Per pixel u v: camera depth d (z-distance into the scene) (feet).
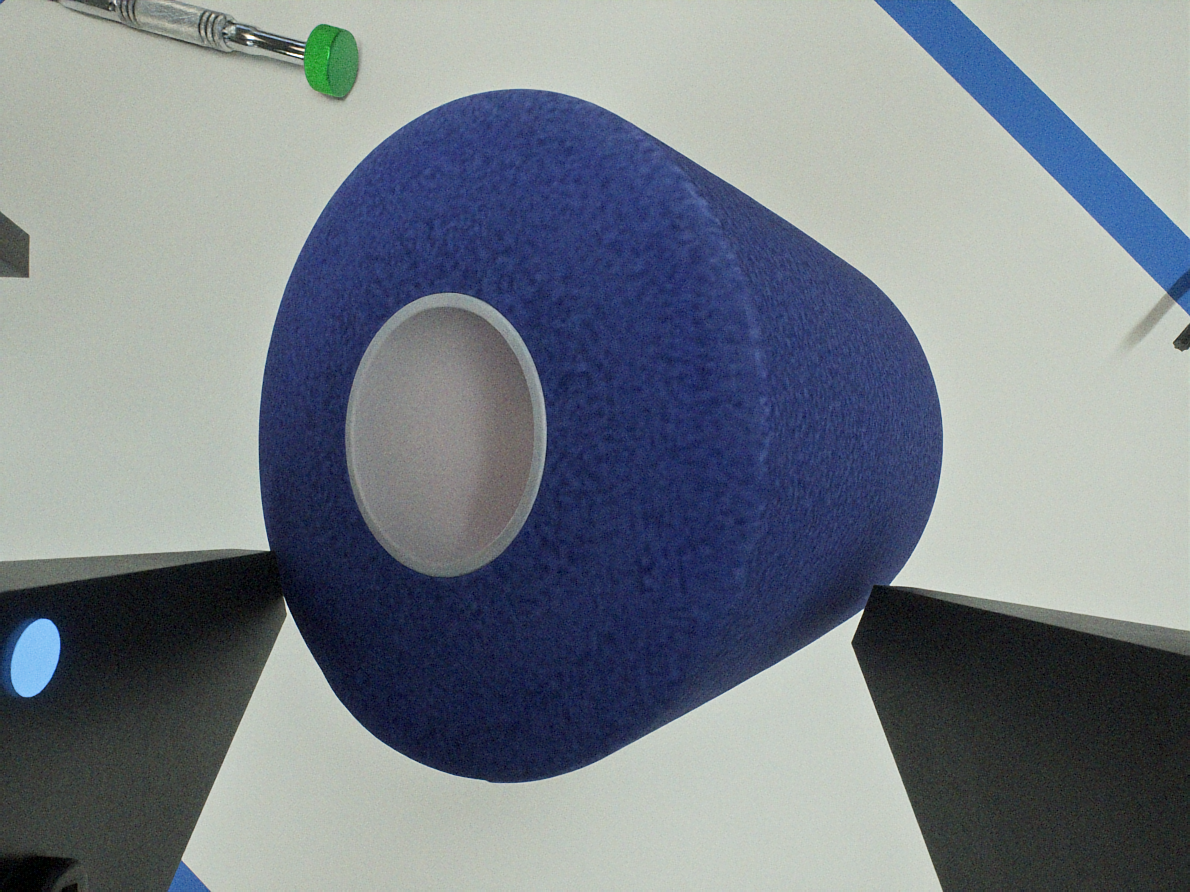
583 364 0.231
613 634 0.226
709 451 0.211
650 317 0.220
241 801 0.761
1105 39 0.876
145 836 0.217
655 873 0.770
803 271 0.264
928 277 0.840
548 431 0.238
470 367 0.324
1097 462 0.828
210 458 0.792
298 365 0.310
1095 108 0.867
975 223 0.848
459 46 0.844
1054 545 0.817
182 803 0.240
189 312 0.805
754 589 0.220
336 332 0.296
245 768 0.764
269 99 0.830
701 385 0.212
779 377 0.216
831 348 0.257
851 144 0.851
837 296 0.288
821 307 0.262
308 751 0.768
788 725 0.789
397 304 0.277
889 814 0.784
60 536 0.778
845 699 0.793
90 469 0.786
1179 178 0.863
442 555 0.278
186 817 0.243
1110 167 0.860
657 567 0.219
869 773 0.787
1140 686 0.179
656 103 0.847
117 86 0.825
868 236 0.841
